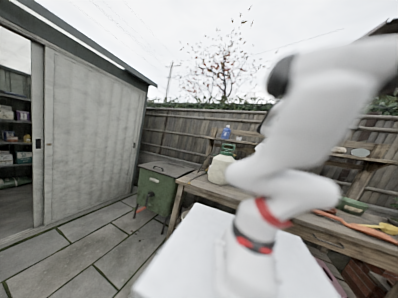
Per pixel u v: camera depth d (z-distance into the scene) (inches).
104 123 49.68
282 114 8.74
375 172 38.29
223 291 10.88
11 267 30.31
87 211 53.22
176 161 67.64
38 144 36.85
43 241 37.74
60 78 35.74
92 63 40.54
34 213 40.34
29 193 59.73
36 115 34.64
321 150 8.08
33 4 26.24
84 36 34.28
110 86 47.60
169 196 43.04
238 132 46.28
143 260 36.43
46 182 39.74
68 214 48.10
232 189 34.53
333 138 7.50
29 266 31.04
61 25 30.27
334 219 24.68
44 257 33.49
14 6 26.54
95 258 35.09
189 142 65.12
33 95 33.18
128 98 55.29
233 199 29.01
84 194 51.11
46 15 28.02
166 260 13.11
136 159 69.37
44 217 42.05
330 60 7.63
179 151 67.65
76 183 47.35
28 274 29.47
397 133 35.86
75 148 43.80
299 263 15.04
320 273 14.14
